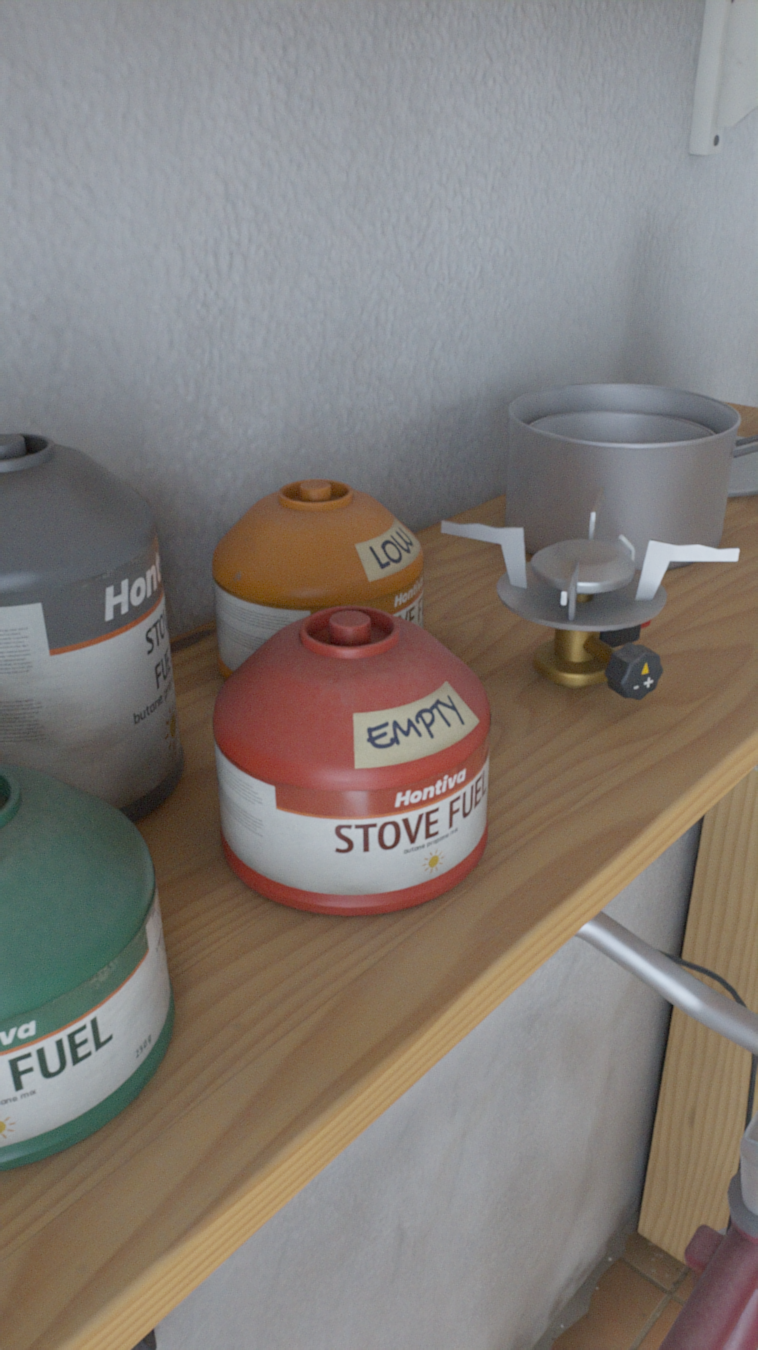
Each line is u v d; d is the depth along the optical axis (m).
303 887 0.407
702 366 1.021
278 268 0.605
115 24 0.492
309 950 0.395
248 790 0.400
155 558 0.441
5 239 0.487
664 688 0.558
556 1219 1.481
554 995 1.223
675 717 0.533
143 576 0.430
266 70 0.559
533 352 0.811
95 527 0.411
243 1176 0.315
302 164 0.595
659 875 1.358
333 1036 0.360
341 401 0.675
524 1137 1.293
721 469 0.674
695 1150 1.570
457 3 0.642
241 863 0.425
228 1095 0.340
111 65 0.497
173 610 0.633
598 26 0.750
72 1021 0.306
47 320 0.514
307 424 0.660
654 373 0.960
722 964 1.413
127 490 0.441
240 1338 0.940
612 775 0.490
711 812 1.338
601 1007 1.352
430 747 0.389
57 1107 0.314
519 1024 1.178
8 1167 0.315
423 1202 1.140
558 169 0.763
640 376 0.943
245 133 0.560
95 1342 0.280
